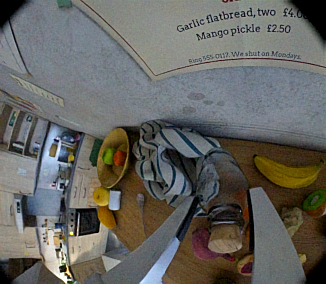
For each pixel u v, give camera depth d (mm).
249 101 92
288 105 61
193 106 150
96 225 1380
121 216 342
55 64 90
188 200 65
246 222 137
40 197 1015
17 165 618
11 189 518
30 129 770
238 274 93
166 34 55
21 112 641
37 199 966
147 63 91
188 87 114
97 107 253
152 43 66
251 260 89
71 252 949
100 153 458
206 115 162
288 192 101
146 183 262
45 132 935
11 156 548
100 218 325
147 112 220
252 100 88
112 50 78
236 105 110
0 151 416
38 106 361
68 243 928
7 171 495
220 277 110
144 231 254
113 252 412
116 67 104
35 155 924
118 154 363
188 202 62
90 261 1169
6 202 421
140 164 261
